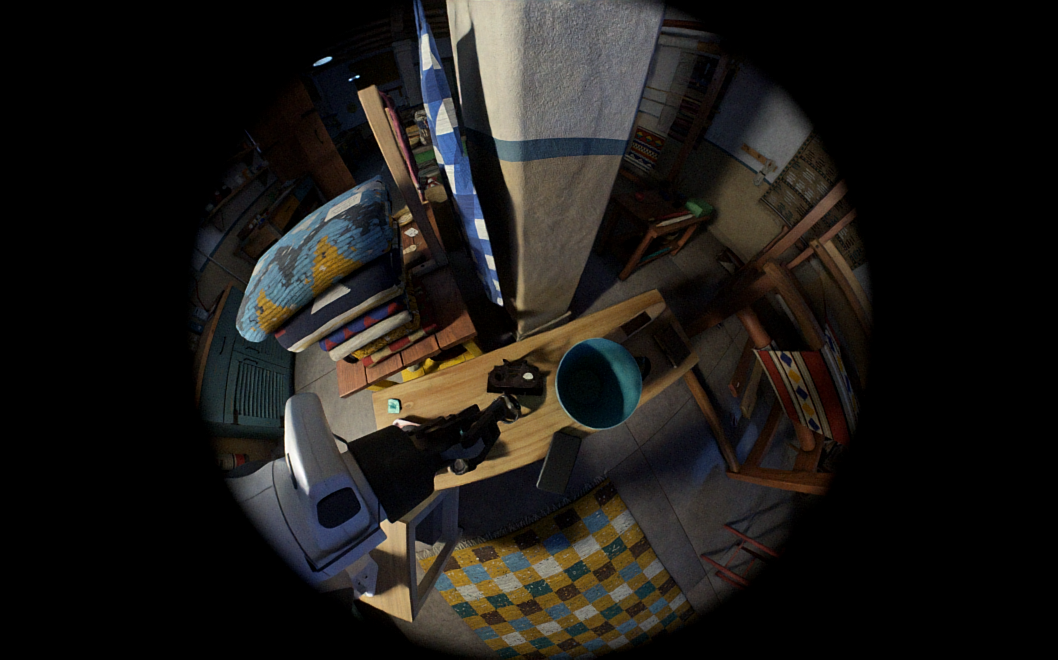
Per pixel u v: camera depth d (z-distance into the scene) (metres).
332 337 0.304
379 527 0.057
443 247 0.705
